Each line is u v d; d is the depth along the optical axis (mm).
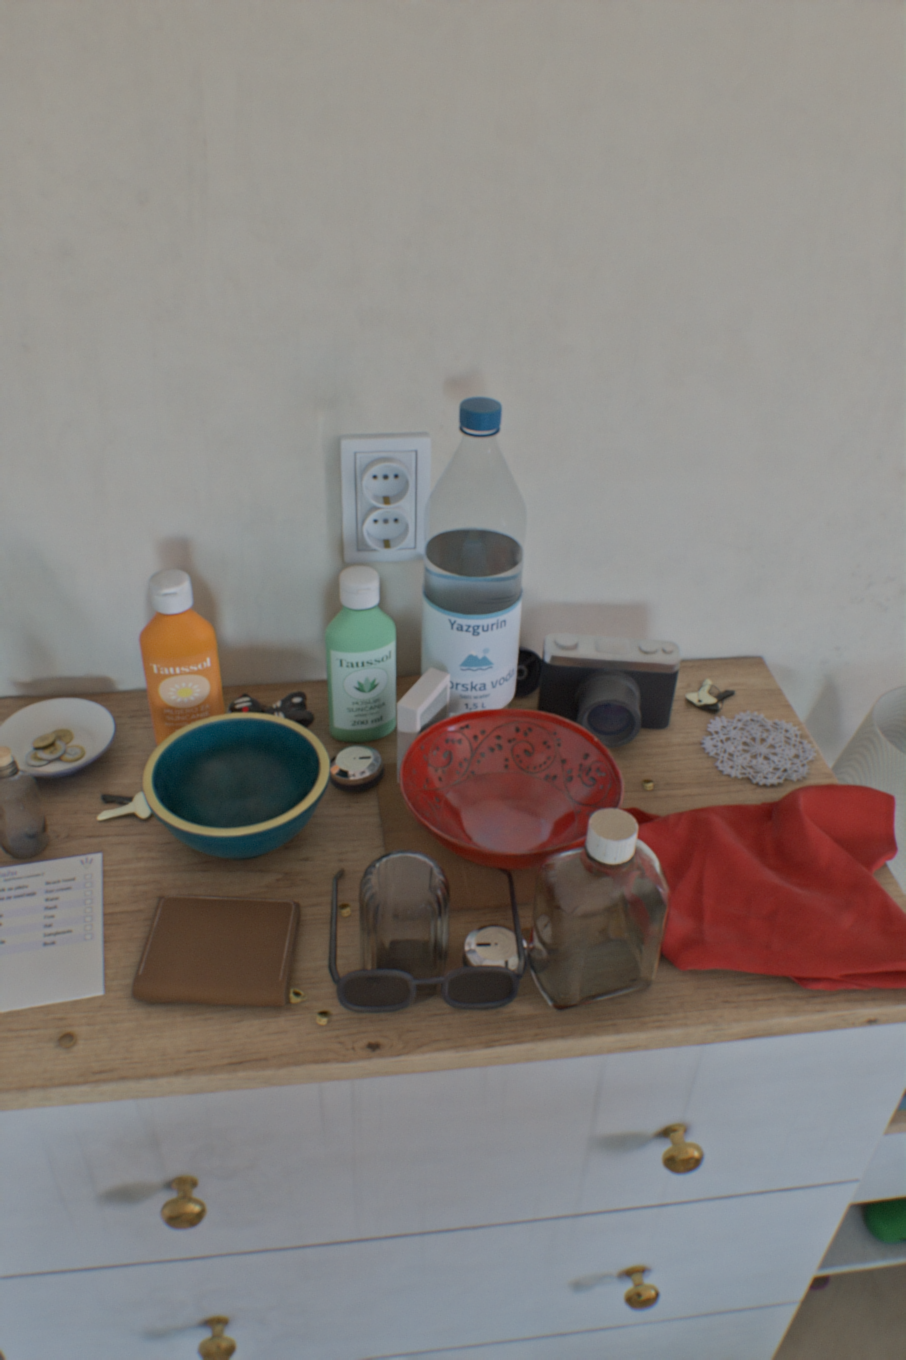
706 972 838
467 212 872
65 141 803
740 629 1157
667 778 1015
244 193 841
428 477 994
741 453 1033
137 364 909
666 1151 866
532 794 966
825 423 1025
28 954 831
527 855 830
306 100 809
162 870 906
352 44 791
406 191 856
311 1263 944
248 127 814
